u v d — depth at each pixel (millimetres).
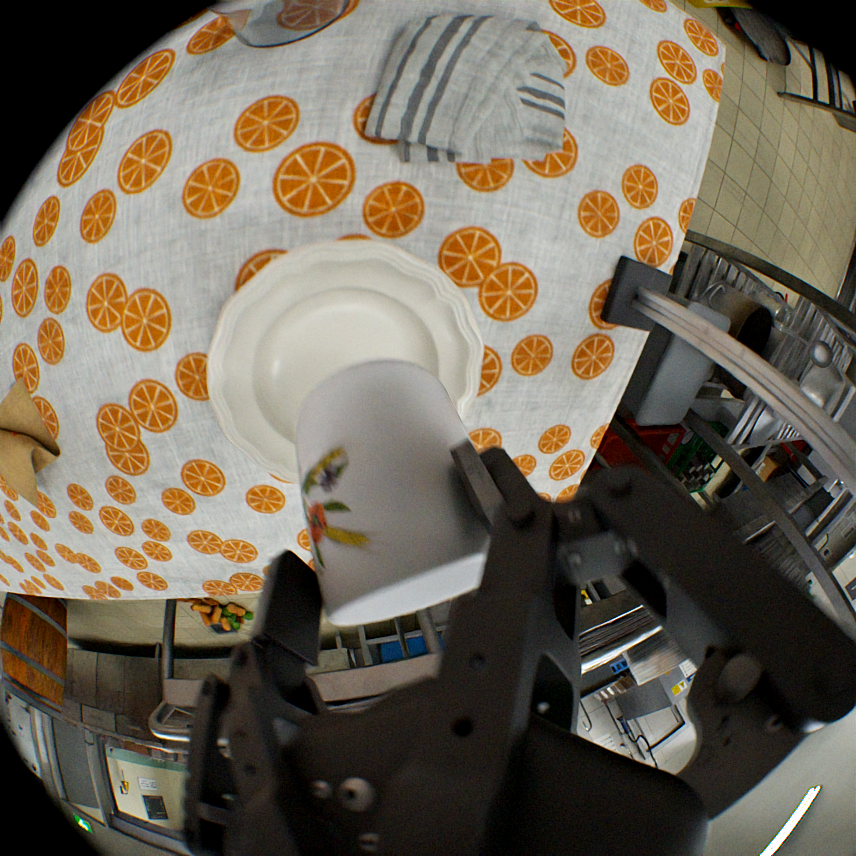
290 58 53
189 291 135
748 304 804
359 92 91
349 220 152
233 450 227
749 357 161
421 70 81
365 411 106
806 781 914
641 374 831
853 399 1444
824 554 2135
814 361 682
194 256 123
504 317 237
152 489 210
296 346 190
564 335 265
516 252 201
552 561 56
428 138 119
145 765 1796
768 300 918
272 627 76
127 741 907
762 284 957
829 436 119
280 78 63
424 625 529
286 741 51
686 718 2363
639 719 2424
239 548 302
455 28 59
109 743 756
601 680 857
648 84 105
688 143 147
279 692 68
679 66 84
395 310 194
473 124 120
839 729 1137
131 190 64
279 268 131
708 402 1423
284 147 102
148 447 186
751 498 979
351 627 2243
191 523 254
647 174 170
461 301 183
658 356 763
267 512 284
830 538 2079
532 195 173
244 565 322
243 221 124
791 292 1317
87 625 1169
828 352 632
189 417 191
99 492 178
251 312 144
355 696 415
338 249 137
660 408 843
